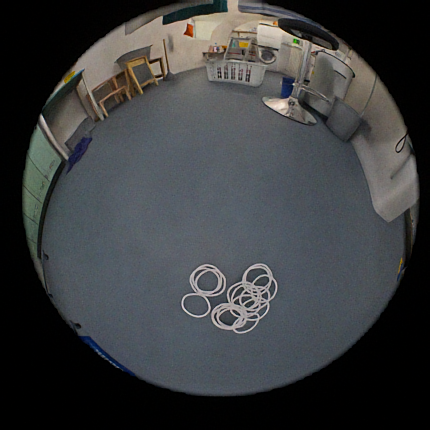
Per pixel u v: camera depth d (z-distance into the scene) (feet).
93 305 0.451
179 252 0.874
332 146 1.525
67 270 0.525
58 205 0.996
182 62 4.710
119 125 1.883
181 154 1.311
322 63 0.839
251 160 1.265
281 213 1.009
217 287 0.750
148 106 2.161
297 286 0.720
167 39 2.263
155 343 0.430
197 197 1.078
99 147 1.588
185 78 3.592
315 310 0.566
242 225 0.970
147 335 0.468
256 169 1.212
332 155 1.406
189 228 0.959
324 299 0.602
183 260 0.847
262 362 0.317
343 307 0.462
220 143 1.382
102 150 1.517
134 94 2.998
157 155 1.322
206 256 0.865
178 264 0.832
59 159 1.219
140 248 0.868
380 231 0.768
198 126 1.558
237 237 0.929
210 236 0.933
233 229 0.957
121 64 1.576
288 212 1.011
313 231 0.922
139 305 0.628
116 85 2.194
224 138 1.425
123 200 1.064
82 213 0.972
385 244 0.615
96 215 0.976
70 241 0.761
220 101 1.993
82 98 1.270
